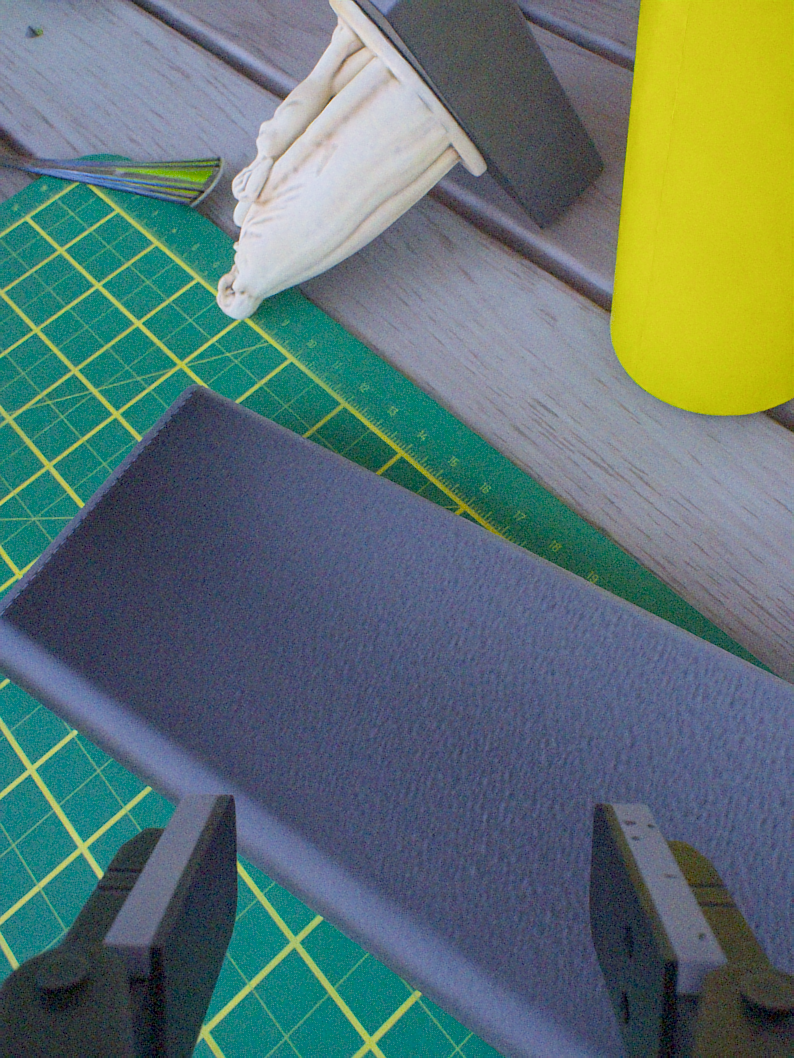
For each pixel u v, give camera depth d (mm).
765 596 217
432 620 196
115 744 197
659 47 167
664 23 162
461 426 251
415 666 192
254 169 252
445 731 184
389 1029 182
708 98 163
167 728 194
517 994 160
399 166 244
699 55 159
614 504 235
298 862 177
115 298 296
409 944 167
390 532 209
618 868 114
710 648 184
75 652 206
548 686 186
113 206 318
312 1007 186
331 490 217
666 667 184
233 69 352
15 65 375
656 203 193
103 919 105
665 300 212
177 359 279
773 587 218
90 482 261
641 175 194
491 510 236
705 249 192
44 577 217
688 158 177
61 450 268
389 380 262
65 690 203
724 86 159
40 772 220
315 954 191
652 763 175
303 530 212
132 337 286
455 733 184
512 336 267
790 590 217
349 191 246
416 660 193
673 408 246
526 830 173
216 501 220
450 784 179
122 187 315
